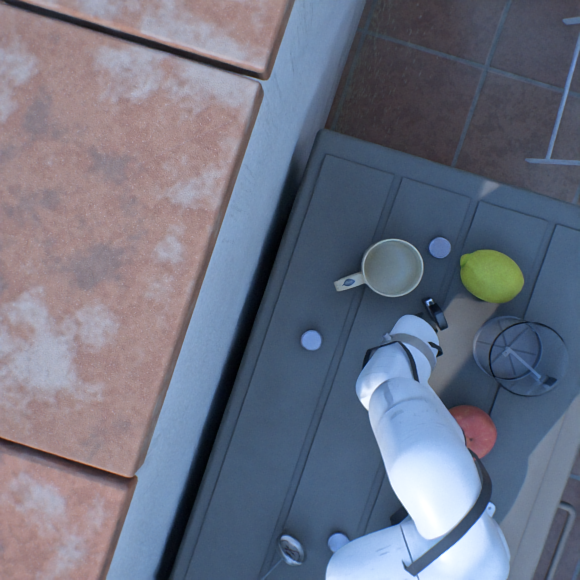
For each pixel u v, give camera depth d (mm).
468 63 1475
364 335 961
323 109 1286
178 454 807
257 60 421
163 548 1020
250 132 441
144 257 427
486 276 883
